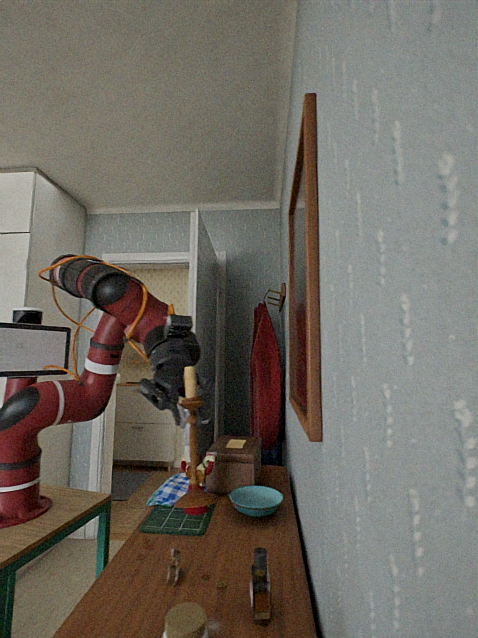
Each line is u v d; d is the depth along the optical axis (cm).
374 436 29.8
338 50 44.9
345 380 40.8
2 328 97.5
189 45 127.6
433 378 19.2
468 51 15.9
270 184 229.5
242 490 104.6
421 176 20.7
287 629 56.0
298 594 64.3
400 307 24.0
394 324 25.1
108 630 55.4
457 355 16.8
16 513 93.6
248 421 238.5
